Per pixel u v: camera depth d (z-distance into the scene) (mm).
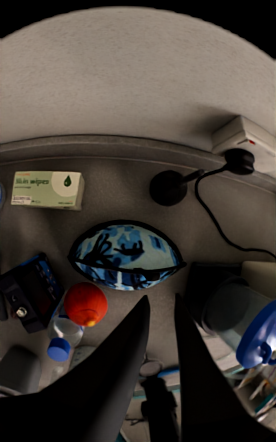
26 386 225
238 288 312
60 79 98
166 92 121
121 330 59
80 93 126
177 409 1666
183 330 52
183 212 319
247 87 71
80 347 339
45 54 56
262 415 810
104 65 85
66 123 190
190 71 80
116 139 231
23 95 108
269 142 128
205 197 319
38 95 116
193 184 313
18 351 314
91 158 287
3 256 294
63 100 135
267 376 1101
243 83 68
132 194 305
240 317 288
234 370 478
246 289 281
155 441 148
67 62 74
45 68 75
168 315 348
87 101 143
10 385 197
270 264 306
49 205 236
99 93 129
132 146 239
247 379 1568
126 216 309
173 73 89
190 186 313
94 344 341
